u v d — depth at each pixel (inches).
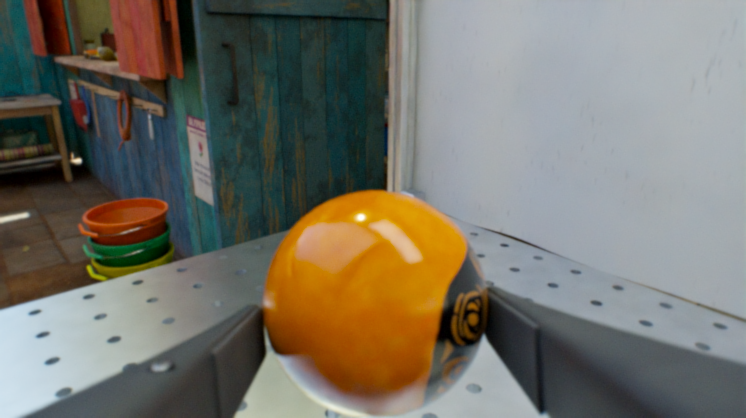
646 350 2.86
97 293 20.78
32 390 15.05
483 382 15.61
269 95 59.93
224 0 51.03
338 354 4.28
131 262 68.97
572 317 3.77
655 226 20.76
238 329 4.40
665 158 19.87
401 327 4.26
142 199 76.37
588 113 21.86
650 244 21.07
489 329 5.18
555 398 3.47
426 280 4.38
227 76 54.13
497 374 15.97
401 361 4.28
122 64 73.09
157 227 70.56
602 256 22.74
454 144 28.33
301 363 4.49
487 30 24.94
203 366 3.54
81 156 157.53
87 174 150.18
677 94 19.03
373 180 83.53
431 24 27.77
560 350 3.34
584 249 23.39
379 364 4.26
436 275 4.43
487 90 25.76
